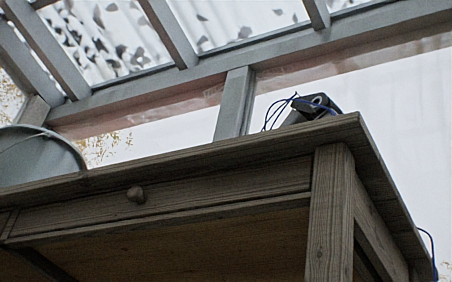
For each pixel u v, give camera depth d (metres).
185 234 1.119
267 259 1.145
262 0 2.236
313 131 0.937
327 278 0.790
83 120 2.582
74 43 2.606
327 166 0.919
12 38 2.564
